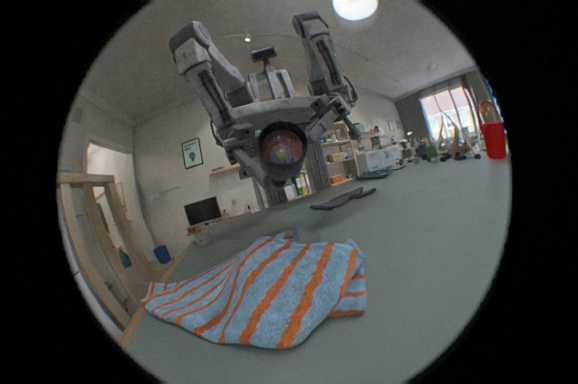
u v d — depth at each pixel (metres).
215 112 0.255
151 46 0.419
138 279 0.932
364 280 0.103
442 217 0.117
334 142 2.140
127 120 1.142
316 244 0.142
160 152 1.672
